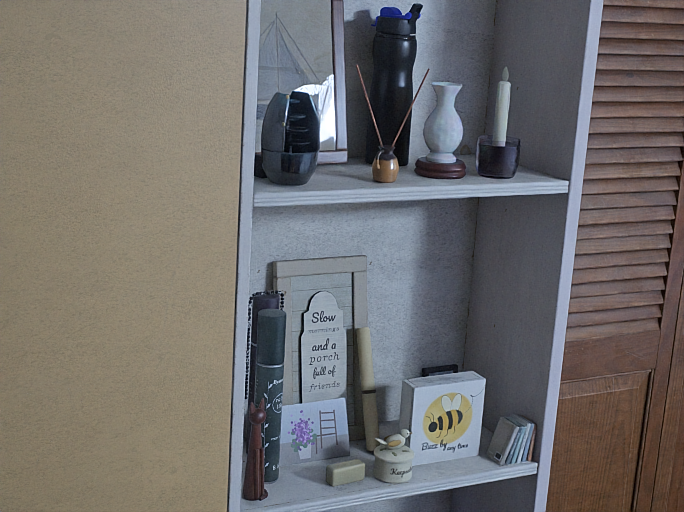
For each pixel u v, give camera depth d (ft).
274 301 6.251
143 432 5.474
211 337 5.509
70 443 5.321
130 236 5.200
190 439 5.596
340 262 6.626
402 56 6.189
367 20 6.389
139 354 5.364
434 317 7.097
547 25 6.324
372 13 6.392
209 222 5.356
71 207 5.045
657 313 8.103
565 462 8.052
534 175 6.342
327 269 6.593
